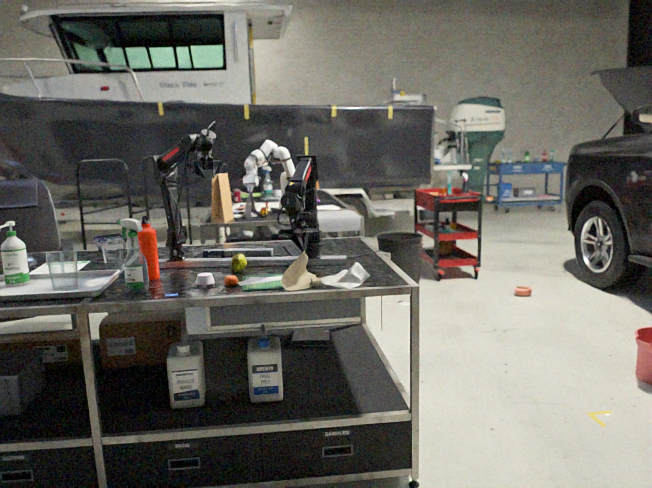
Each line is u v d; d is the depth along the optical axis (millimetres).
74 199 8211
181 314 2772
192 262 2497
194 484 2114
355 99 11325
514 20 11402
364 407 2218
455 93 11531
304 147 7481
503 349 3644
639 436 2524
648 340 3202
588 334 3862
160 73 7261
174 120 7184
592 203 5004
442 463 2378
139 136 7214
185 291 2094
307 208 2422
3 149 7516
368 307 4668
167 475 2095
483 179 9050
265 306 4052
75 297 2041
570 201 5330
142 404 2296
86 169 7338
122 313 2816
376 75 11288
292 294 2021
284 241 3104
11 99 6960
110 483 2075
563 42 11596
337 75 11202
